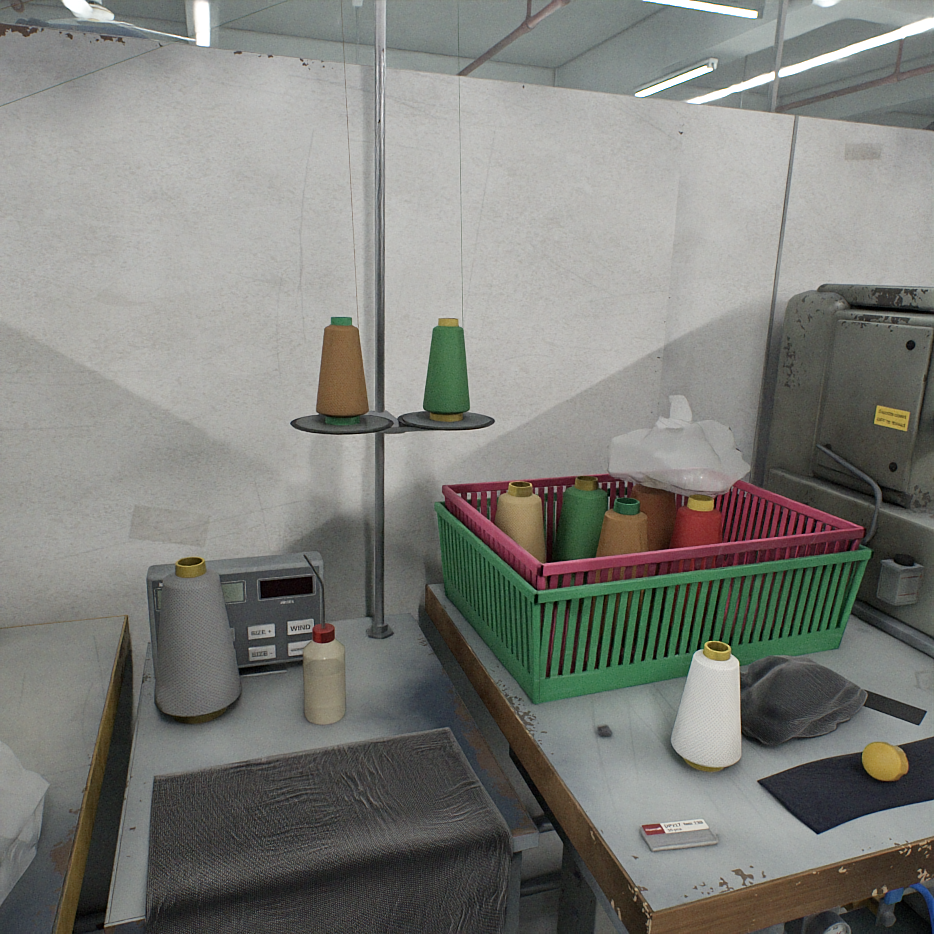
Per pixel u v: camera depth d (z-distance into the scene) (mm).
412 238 989
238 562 860
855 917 1469
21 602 946
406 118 951
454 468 1087
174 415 949
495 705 806
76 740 691
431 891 618
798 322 1106
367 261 978
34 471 914
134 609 992
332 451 1024
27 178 840
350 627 1013
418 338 1024
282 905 579
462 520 939
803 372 1102
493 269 1034
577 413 1128
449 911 637
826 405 1063
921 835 605
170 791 687
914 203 1230
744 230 1142
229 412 970
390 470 1057
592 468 1159
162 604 768
